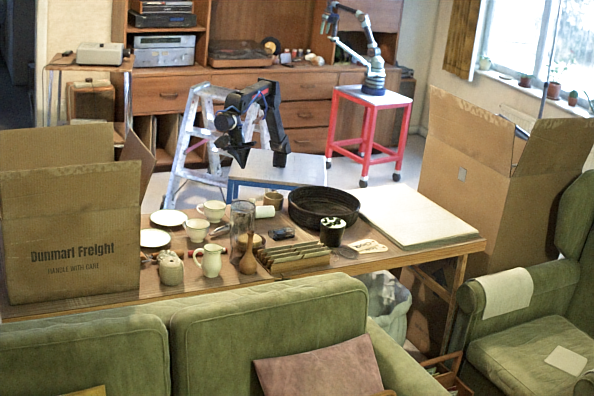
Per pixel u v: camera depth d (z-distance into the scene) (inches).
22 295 74.31
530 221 107.31
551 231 111.32
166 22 177.63
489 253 106.53
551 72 188.15
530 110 200.32
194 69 183.58
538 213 107.56
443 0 229.15
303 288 77.16
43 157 81.64
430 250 98.56
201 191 182.65
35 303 75.50
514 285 101.00
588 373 81.57
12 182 68.19
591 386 78.68
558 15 164.23
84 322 67.32
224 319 71.25
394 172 202.75
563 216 104.34
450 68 221.62
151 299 80.00
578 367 92.80
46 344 62.87
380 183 201.02
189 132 161.86
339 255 94.49
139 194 77.51
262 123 165.75
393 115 218.27
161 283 83.02
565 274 106.88
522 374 91.59
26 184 69.03
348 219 100.68
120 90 179.31
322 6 205.31
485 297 98.34
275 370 72.01
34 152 81.03
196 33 189.35
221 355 71.46
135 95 176.63
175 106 183.17
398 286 118.53
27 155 80.70
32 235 72.07
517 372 91.99
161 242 91.98
